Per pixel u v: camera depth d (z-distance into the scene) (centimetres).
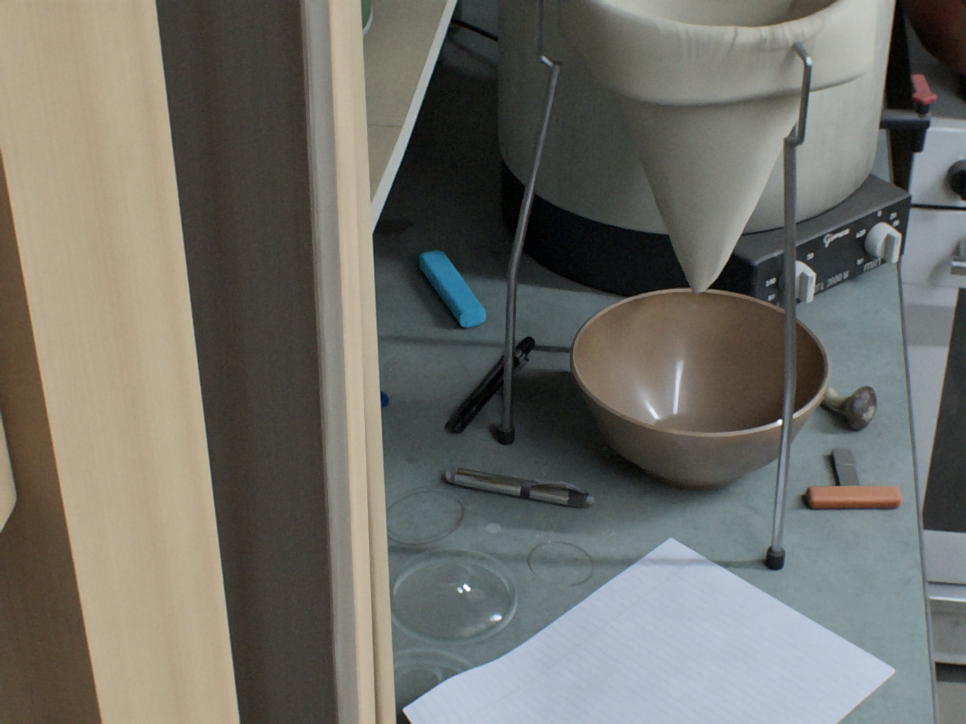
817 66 123.4
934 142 206.5
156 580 21.2
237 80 34.8
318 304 37.1
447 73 212.9
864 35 124.6
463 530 145.6
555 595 139.3
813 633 135.4
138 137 19.4
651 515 146.9
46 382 17.2
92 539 18.9
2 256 16.4
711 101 123.4
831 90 163.1
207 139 35.6
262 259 36.7
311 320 37.3
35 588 18.6
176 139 35.6
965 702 251.1
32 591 18.7
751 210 137.8
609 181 166.7
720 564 142.0
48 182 16.9
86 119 17.8
